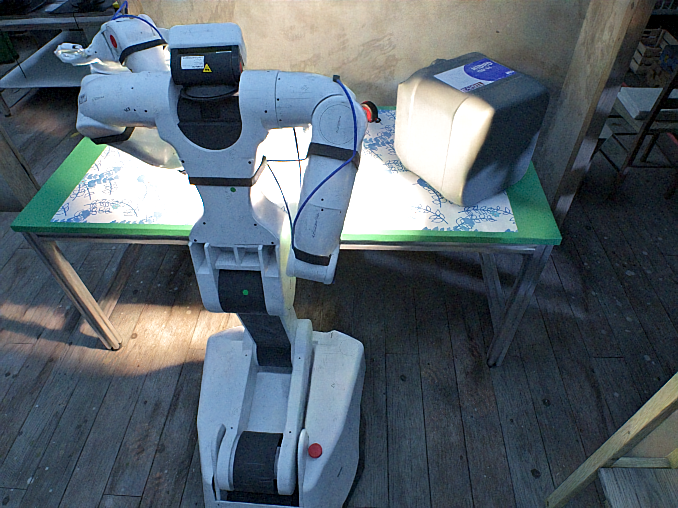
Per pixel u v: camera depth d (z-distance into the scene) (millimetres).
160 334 2014
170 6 1788
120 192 1502
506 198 1417
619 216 2462
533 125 1285
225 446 1196
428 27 1805
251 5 1774
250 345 1376
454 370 1846
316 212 777
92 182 1547
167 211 1424
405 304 2090
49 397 1812
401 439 1656
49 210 1449
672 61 3245
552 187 2058
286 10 1783
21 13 2890
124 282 1982
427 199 1425
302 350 1364
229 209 896
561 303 2064
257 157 837
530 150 1362
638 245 2304
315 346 1598
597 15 1649
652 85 3466
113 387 1837
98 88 778
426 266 2250
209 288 1010
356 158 752
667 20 4496
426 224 1344
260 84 749
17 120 3443
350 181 782
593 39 1680
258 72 764
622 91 2440
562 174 1953
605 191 2616
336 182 765
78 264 2335
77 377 1873
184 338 1996
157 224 1384
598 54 1644
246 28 1840
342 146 761
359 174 1528
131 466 1615
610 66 1544
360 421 1535
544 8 1731
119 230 1385
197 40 753
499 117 1169
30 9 2940
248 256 1014
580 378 1801
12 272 2309
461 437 1653
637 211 2487
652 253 2262
